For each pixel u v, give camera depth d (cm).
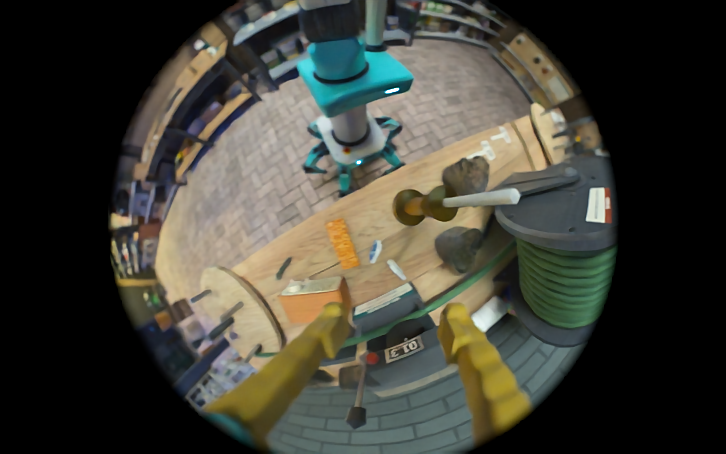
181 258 122.6
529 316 14.3
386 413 20.7
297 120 109.1
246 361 22.9
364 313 30.4
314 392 36.0
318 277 35.1
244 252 117.8
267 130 110.3
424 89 104.9
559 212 9.1
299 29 56.9
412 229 34.0
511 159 31.9
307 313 27.0
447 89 104.1
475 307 35.3
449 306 8.5
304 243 34.6
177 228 119.3
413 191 32.1
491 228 33.6
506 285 34.8
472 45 89.8
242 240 117.1
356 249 34.4
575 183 7.1
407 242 34.2
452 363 5.4
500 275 33.4
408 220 32.4
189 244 120.0
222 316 22.2
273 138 110.5
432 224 33.8
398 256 34.4
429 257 34.4
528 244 15.8
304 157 111.5
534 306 14.1
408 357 14.9
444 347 6.9
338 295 26.7
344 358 25.7
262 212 115.0
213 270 30.7
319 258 34.7
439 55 98.5
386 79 27.7
